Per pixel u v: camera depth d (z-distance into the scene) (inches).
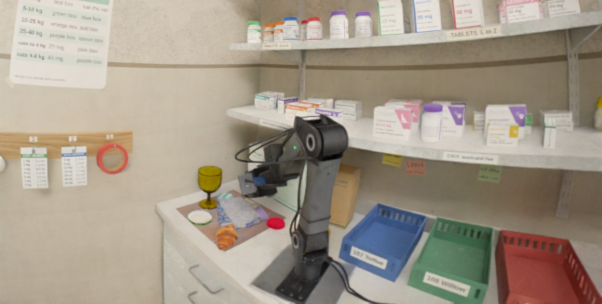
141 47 34.50
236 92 42.60
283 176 24.34
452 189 17.16
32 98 25.63
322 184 17.63
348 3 34.07
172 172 33.75
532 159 8.06
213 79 40.33
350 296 12.36
